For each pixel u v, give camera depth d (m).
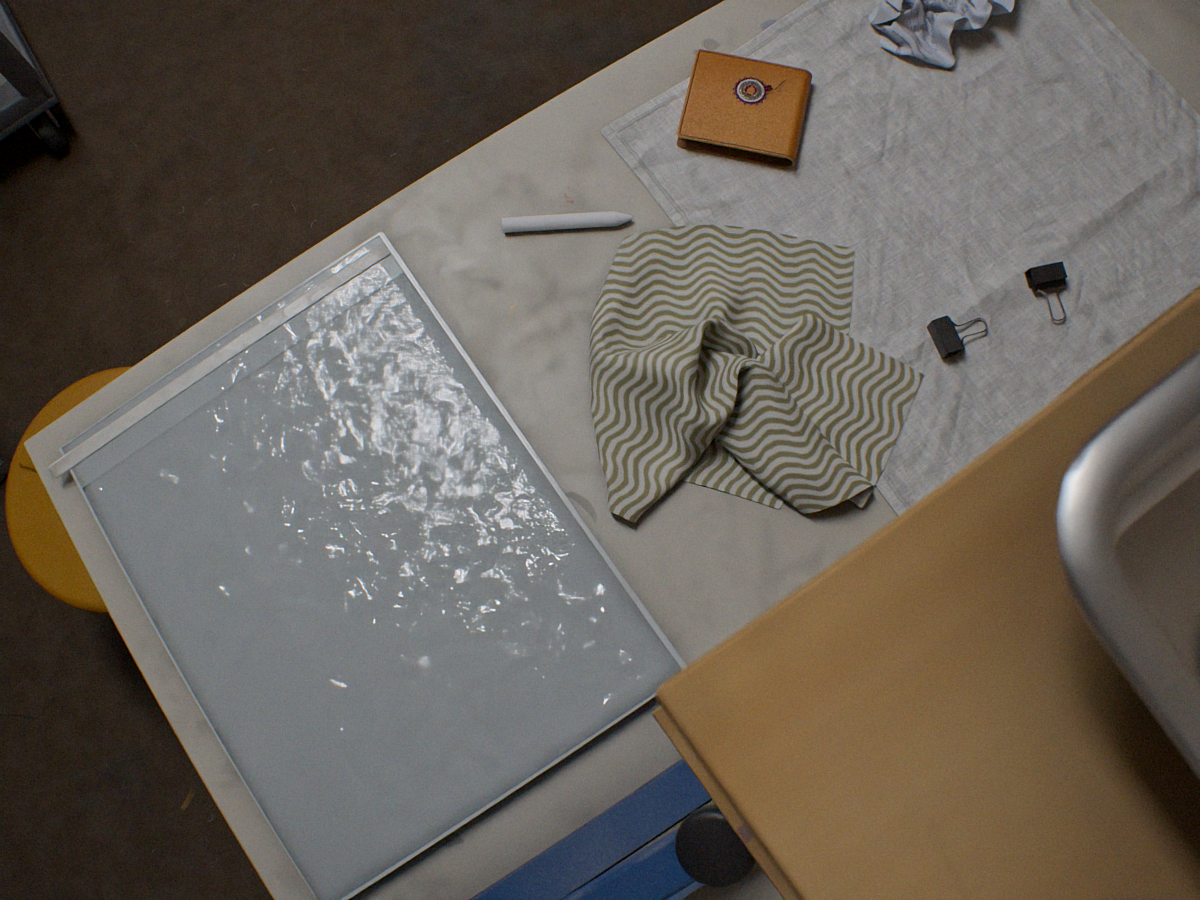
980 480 0.182
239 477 0.919
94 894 1.691
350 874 0.833
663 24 2.072
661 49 1.028
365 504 0.910
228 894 1.687
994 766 0.169
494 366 0.951
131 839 1.713
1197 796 0.167
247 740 0.862
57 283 1.980
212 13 2.125
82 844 1.713
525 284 0.969
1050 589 0.176
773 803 0.170
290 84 2.070
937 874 0.165
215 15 2.123
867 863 0.166
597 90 1.018
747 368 0.889
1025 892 0.164
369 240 0.971
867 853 0.167
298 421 0.930
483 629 0.880
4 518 1.864
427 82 2.056
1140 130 0.990
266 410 0.934
